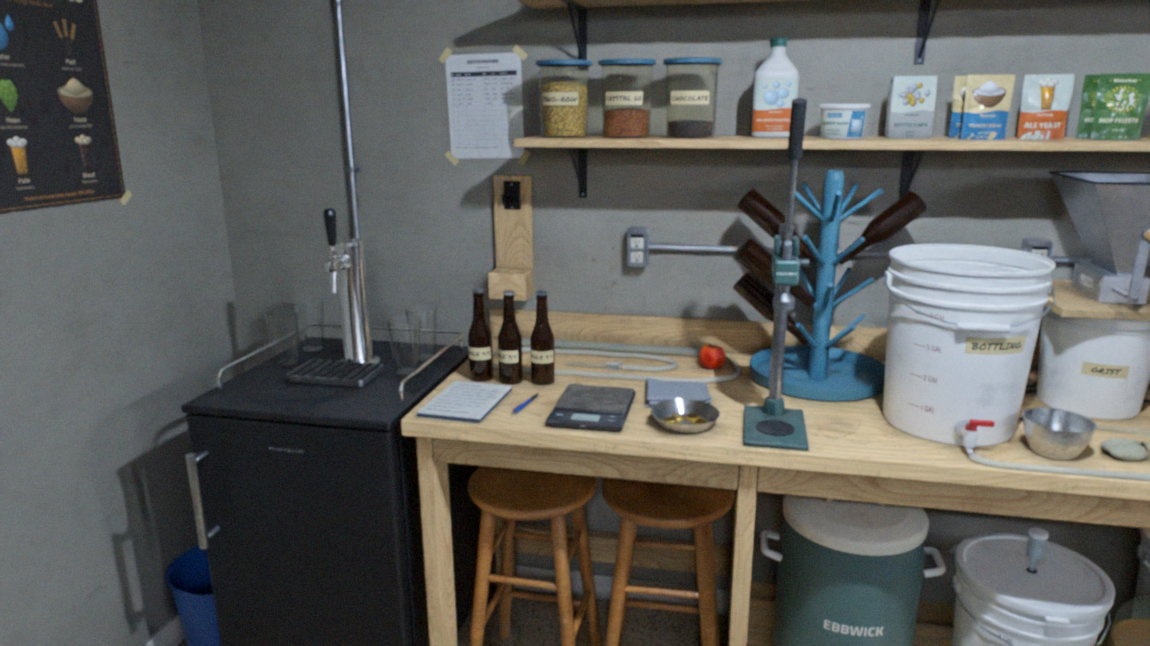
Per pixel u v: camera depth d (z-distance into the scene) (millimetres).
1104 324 1658
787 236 1554
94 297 1964
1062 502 1511
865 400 1838
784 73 1850
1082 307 1638
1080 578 1766
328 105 2270
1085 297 1721
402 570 1845
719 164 2084
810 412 1769
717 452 1601
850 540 1752
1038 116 1760
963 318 1514
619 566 1918
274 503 1855
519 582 1964
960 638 1844
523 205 2207
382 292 2397
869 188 2021
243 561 1923
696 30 2006
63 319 1878
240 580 1942
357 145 2285
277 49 2257
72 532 1937
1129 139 1709
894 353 1655
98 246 1968
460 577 2252
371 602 1874
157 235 2164
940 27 1889
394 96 2221
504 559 2209
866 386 1911
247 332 2538
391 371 2053
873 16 1913
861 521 1808
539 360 1922
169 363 2236
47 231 1821
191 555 2343
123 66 2015
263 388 1936
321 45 2226
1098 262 1750
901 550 1752
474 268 2312
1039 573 1785
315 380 1952
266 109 2314
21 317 1767
